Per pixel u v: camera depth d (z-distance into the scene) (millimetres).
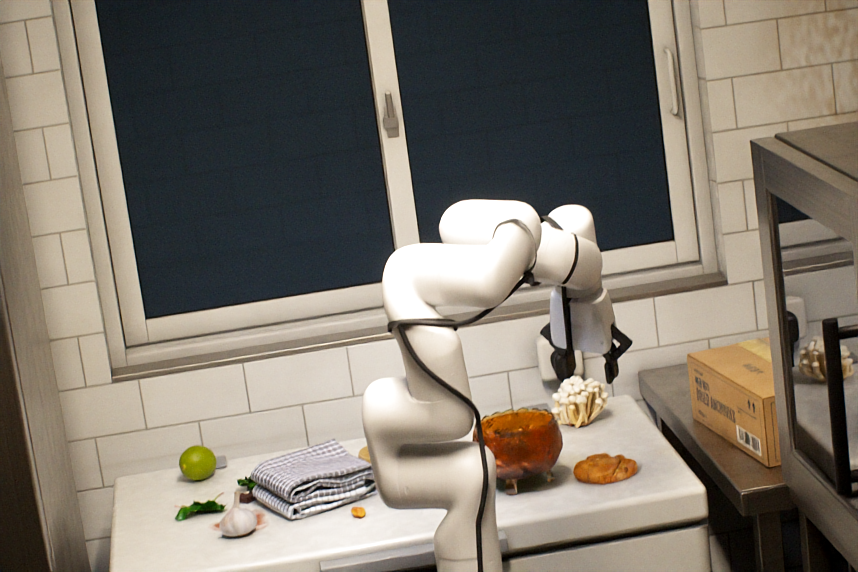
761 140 3317
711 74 4135
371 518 3597
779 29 4133
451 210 3113
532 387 4221
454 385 3033
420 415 3047
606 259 4274
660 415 4071
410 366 3026
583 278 3282
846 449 2889
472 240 3085
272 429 4175
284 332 4210
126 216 4174
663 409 4032
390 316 3017
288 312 4253
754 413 3592
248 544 3550
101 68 4108
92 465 4146
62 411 4116
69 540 3803
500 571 3147
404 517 3580
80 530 4065
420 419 3049
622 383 4242
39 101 3989
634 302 4211
